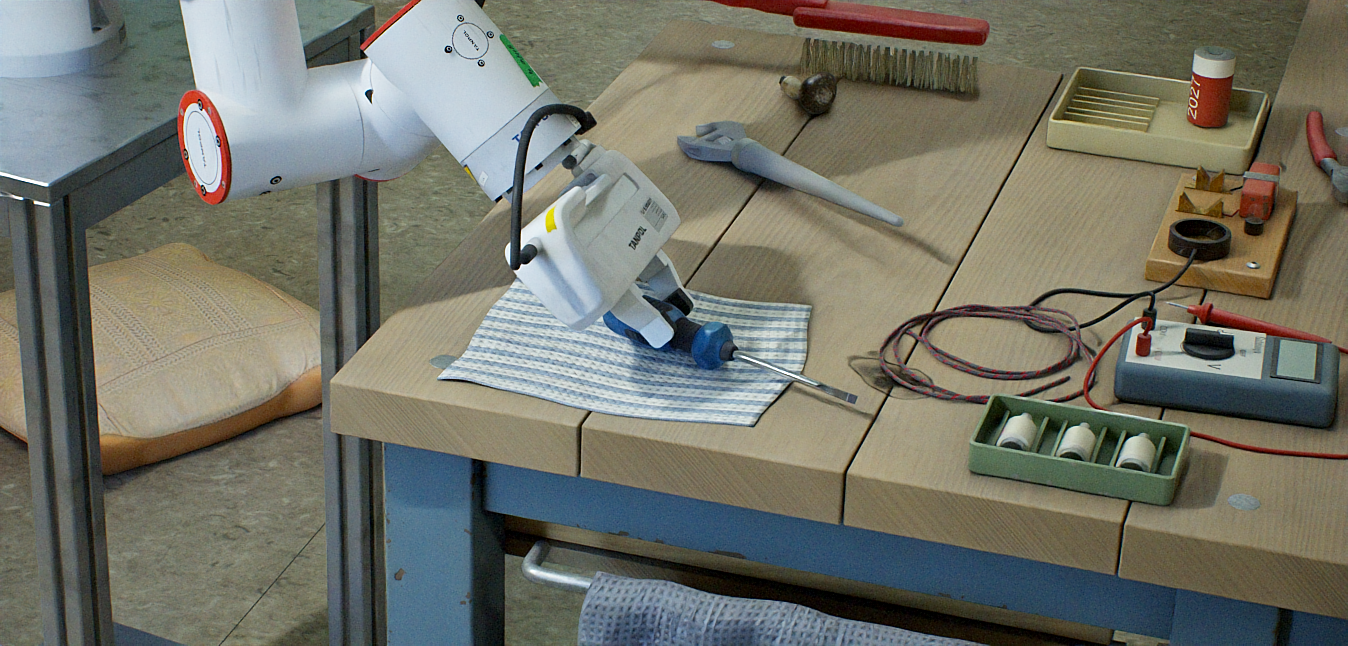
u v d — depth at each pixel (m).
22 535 3.383
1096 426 1.826
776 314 1.981
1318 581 1.712
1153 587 1.789
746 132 2.283
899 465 1.794
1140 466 1.759
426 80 1.868
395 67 1.875
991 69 2.425
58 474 2.169
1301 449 1.829
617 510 1.891
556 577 1.881
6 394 3.507
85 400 2.160
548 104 1.885
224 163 1.890
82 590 2.215
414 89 1.876
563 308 1.832
